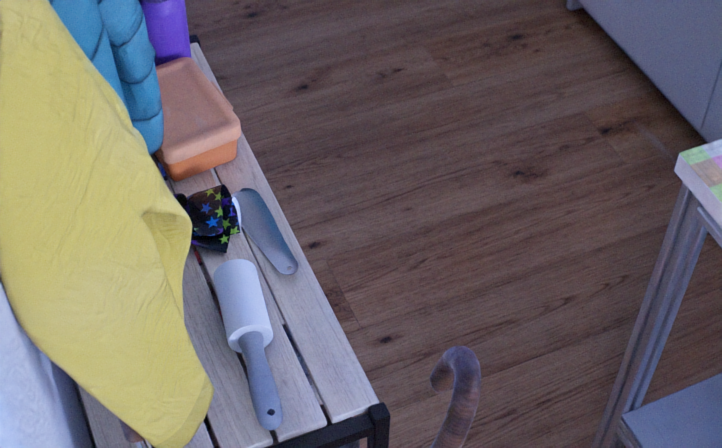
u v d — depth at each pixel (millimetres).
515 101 2450
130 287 896
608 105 2446
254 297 1198
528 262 2114
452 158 2316
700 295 2059
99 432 1126
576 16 2684
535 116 2415
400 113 2415
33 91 724
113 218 843
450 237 2158
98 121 786
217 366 1190
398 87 2478
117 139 810
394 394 1898
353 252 2127
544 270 2100
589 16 2686
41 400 858
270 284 1272
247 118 2398
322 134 2364
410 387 1908
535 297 2053
